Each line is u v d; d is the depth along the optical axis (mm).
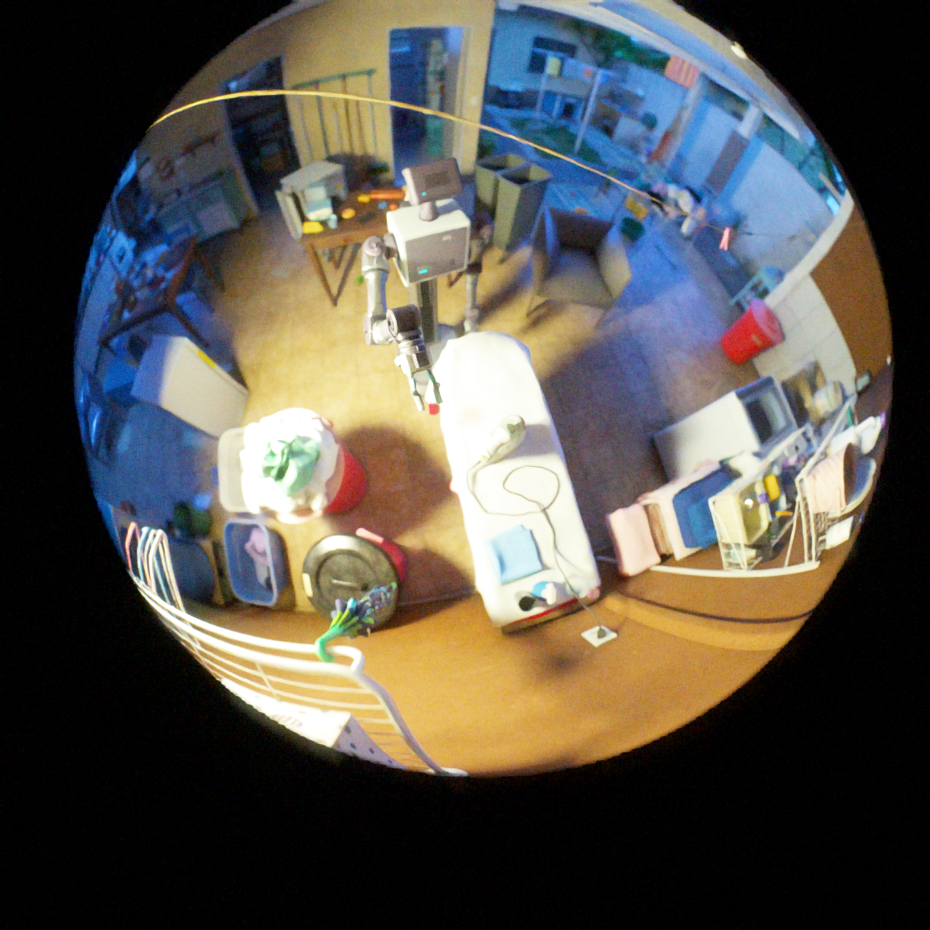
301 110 2106
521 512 1074
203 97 1193
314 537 1631
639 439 2207
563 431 2181
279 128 3256
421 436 2055
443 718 368
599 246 2338
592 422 2237
